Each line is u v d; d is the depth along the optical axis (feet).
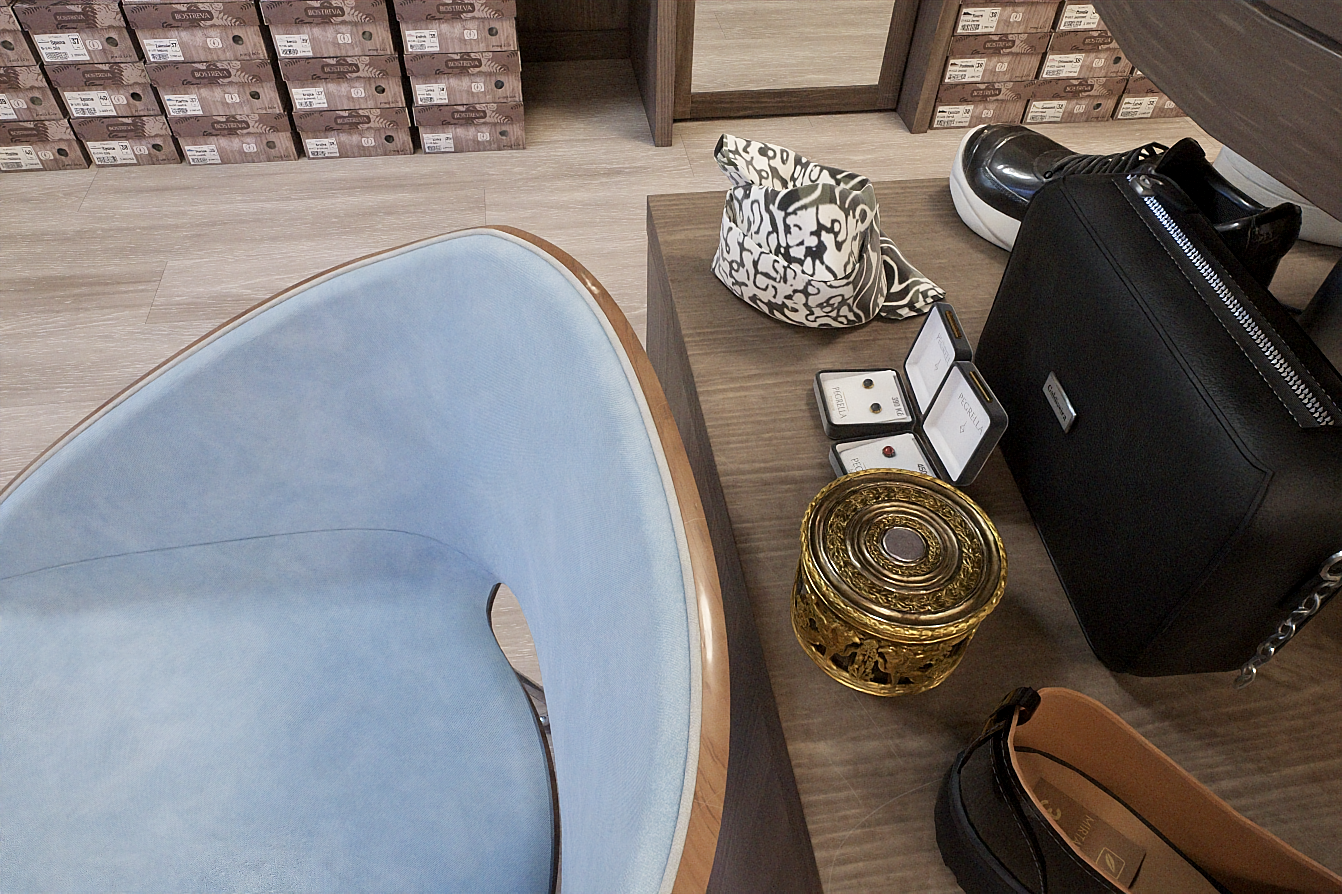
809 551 1.408
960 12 6.611
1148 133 7.369
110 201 6.229
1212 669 1.435
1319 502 1.146
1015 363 1.707
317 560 2.679
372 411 2.383
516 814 2.264
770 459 1.817
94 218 6.090
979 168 2.327
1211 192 2.006
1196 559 1.244
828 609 1.389
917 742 1.424
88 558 2.477
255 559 2.632
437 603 2.654
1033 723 1.242
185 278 5.692
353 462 2.489
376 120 6.518
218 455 2.397
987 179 2.306
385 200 6.350
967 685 1.494
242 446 2.398
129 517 2.438
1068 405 1.495
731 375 1.979
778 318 2.092
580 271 1.852
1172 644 1.359
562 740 1.908
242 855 2.149
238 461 2.422
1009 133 2.348
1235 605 1.277
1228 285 1.364
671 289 2.178
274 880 2.118
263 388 2.313
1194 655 1.388
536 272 1.880
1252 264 1.843
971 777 1.179
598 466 1.649
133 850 2.129
